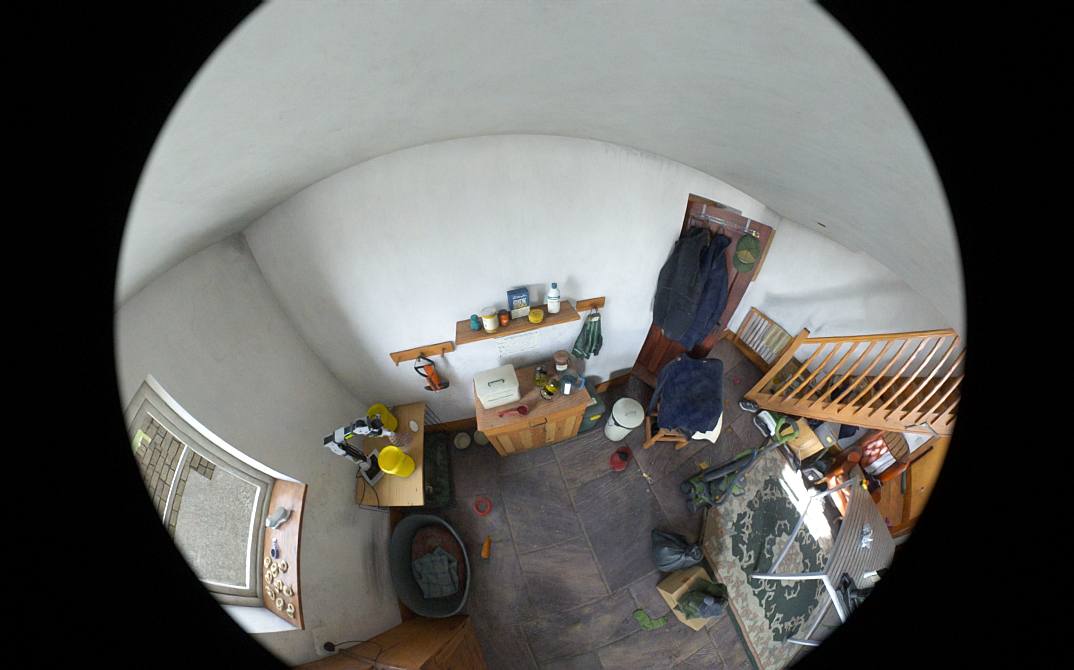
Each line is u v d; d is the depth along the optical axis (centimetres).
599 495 129.8
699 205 102.7
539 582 75.2
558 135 62.9
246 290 35.8
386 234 68.3
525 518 117.5
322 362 89.4
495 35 9.3
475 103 29.4
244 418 25.5
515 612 54.2
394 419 119.6
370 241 67.0
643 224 102.3
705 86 13.1
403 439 110.5
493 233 84.8
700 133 33.1
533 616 51.8
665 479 131.0
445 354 119.3
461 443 168.3
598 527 108.2
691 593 37.6
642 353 207.0
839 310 82.5
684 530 90.6
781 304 165.8
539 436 142.2
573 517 117.0
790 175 27.4
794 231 122.9
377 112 20.2
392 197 60.3
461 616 45.5
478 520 114.0
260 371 41.1
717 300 104.8
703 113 22.0
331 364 93.6
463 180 66.5
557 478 144.7
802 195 35.8
